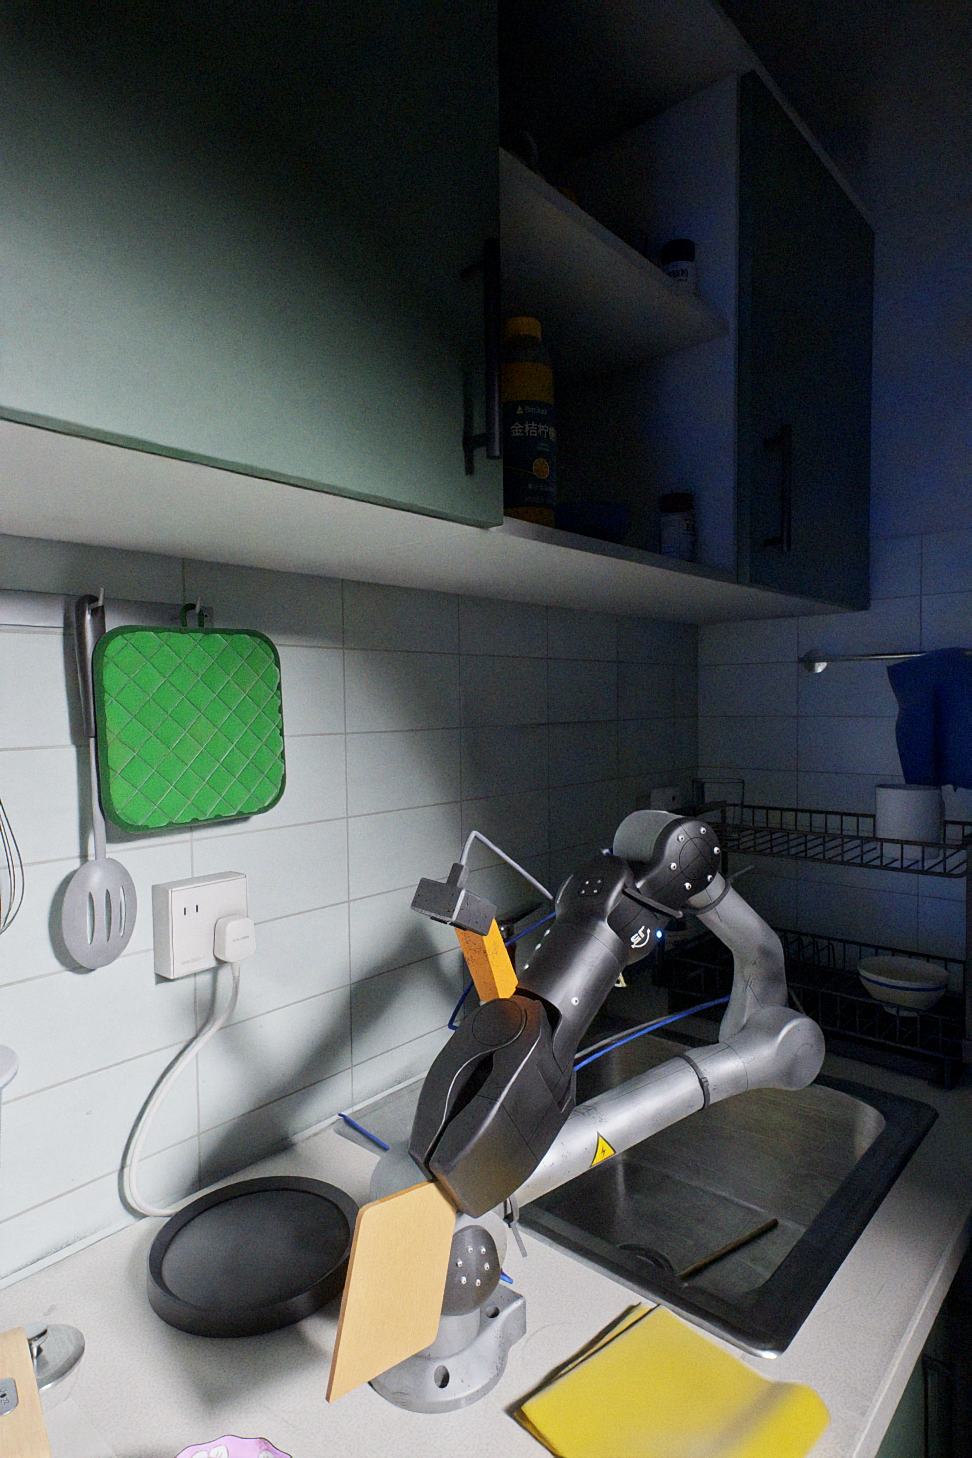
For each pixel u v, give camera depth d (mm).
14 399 409
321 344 547
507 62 1012
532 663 1244
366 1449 547
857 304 1334
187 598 825
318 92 542
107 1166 777
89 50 434
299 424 535
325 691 955
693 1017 1266
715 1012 1231
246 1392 593
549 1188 644
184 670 774
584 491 1203
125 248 449
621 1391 578
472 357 657
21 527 671
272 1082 912
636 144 1126
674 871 669
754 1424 541
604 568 914
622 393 1155
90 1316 669
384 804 1026
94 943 724
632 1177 1161
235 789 815
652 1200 1108
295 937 930
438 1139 539
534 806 1255
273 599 900
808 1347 627
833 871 1486
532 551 803
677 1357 605
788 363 1132
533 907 1140
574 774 1332
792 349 1141
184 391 476
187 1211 769
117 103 445
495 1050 566
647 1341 619
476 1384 584
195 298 480
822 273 1217
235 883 834
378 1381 590
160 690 757
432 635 1084
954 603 1343
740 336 1051
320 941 957
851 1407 576
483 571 923
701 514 1085
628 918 655
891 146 1383
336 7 552
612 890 647
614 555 851
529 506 797
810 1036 745
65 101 426
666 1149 1172
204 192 483
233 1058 875
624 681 1440
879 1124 975
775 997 782
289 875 923
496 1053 562
